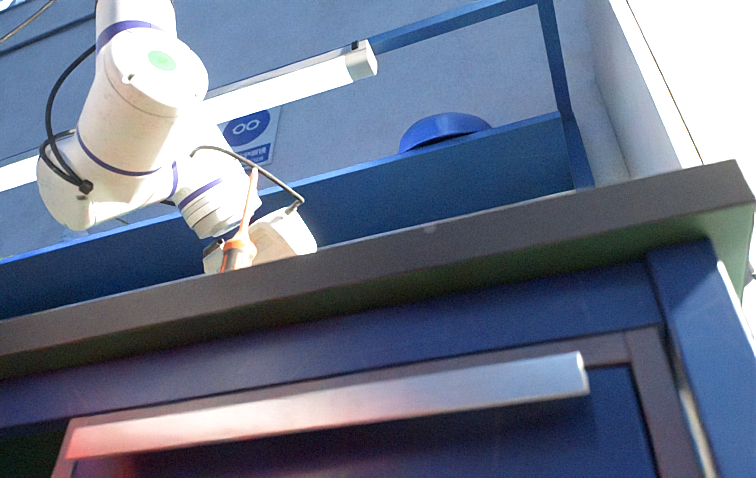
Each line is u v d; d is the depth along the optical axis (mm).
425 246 421
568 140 1379
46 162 650
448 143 1231
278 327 471
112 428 428
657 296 376
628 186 390
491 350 395
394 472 370
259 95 1299
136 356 508
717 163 376
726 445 305
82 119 629
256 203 797
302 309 454
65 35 3155
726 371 326
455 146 1226
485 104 1631
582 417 349
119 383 496
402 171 1283
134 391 485
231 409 400
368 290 432
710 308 350
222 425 395
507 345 391
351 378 421
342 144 1753
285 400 389
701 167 379
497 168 1272
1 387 547
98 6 676
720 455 303
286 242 735
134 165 643
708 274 363
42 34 3224
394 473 369
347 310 454
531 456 346
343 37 2112
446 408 346
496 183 1308
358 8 2196
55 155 644
